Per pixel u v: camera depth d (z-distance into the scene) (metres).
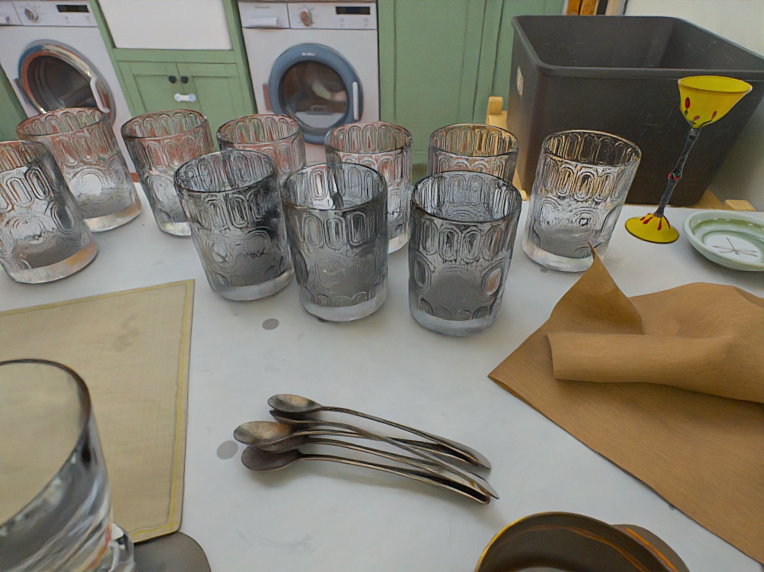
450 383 0.323
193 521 0.252
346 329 0.366
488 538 0.243
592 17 0.831
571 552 0.217
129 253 0.452
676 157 0.620
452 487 0.255
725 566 0.232
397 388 0.321
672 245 0.453
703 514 0.250
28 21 2.054
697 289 0.359
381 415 0.303
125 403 0.311
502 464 0.276
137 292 0.403
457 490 0.254
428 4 1.815
